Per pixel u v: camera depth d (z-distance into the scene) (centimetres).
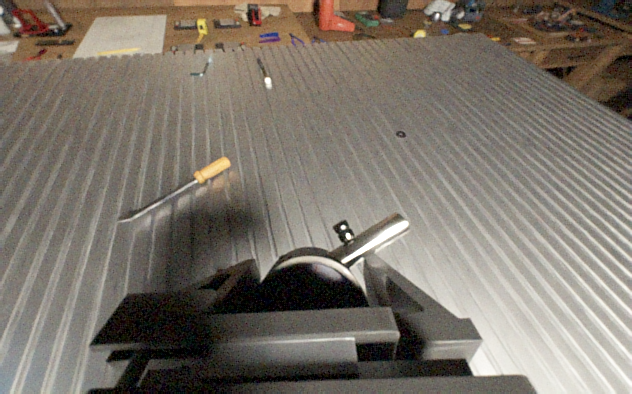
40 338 29.4
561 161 54.9
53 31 91.8
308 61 77.2
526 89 74.6
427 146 55.3
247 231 39.7
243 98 64.7
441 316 8.7
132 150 50.9
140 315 7.2
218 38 100.1
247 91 64.8
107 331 6.8
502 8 163.5
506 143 57.7
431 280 36.6
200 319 6.9
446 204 46.2
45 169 45.0
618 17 151.2
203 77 67.8
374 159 51.8
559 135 61.5
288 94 67.1
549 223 44.2
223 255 37.0
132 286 33.6
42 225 38.3
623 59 229.6
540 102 70.1
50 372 27.9
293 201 43.9
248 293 10.9
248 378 5.8
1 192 41.5
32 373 27.4
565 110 68.8
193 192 45.3
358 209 43.7
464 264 38.4
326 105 63.0
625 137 62.0
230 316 6.9
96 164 46.5
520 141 58.4
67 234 37.8
